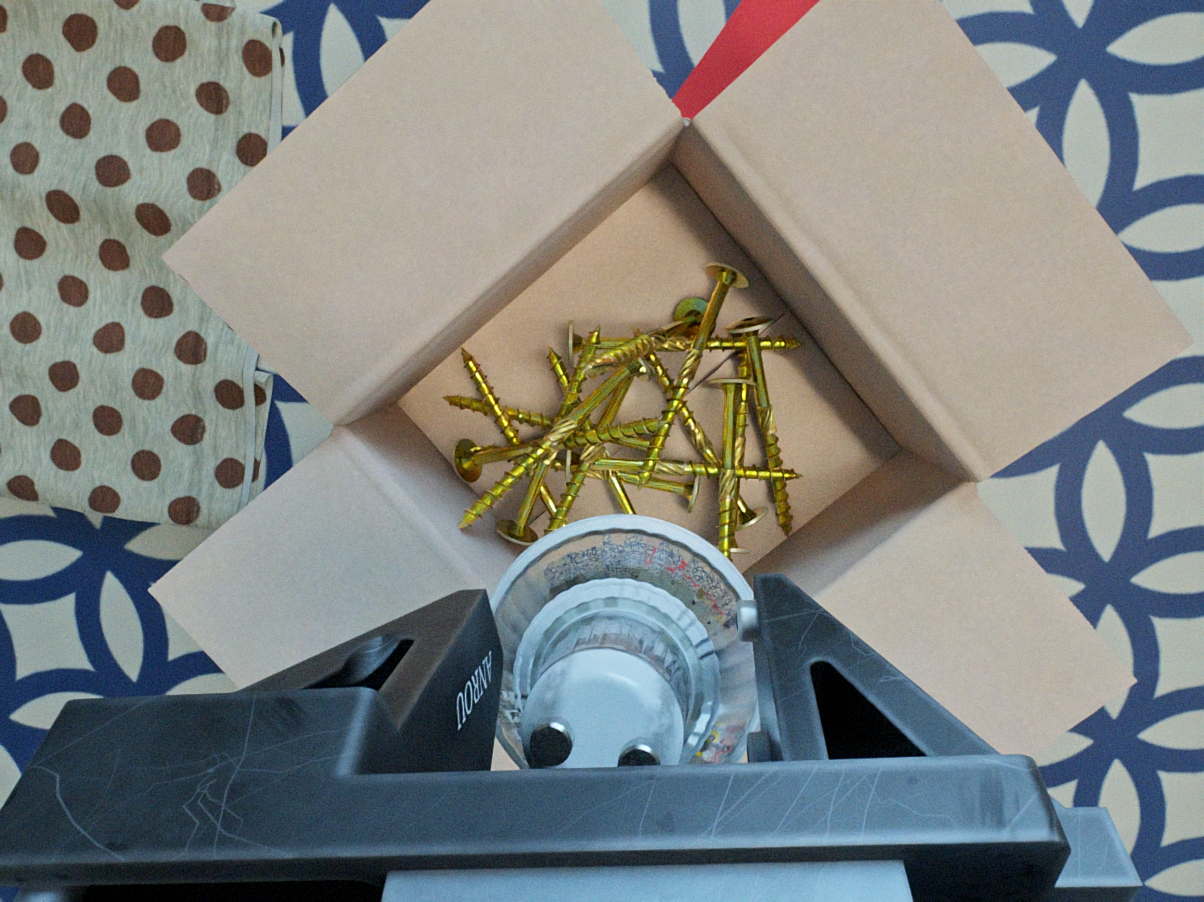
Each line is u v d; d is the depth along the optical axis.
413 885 0.067
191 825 0.070
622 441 0.349
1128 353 0.253
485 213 0.261
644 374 0.330
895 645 0.284
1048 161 0.242
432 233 0.261
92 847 0.070
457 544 0.301
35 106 0.344
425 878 0.067
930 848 0.063
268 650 0.278
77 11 0.334
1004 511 0.366
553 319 0.353
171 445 0.365
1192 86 0.337
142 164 0.344
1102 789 0.385
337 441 0.286
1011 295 0.256
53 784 0.075
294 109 0.349
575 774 0.070
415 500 0.296
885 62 0.244
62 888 0.073
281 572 0.280
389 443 0.316
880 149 0.251
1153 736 0.380
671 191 0.343
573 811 0.067
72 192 0.342
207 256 0.254
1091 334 0.254
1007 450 0.270
